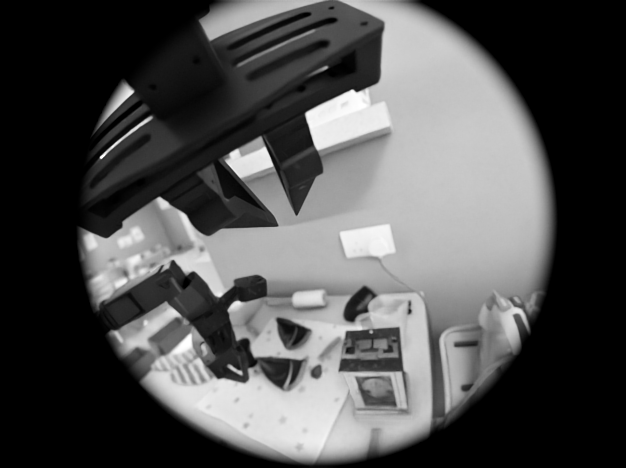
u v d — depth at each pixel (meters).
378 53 0.076
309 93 0.079
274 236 0.731
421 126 0.470
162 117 0.065
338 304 0.650
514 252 0.479
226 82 0.067
